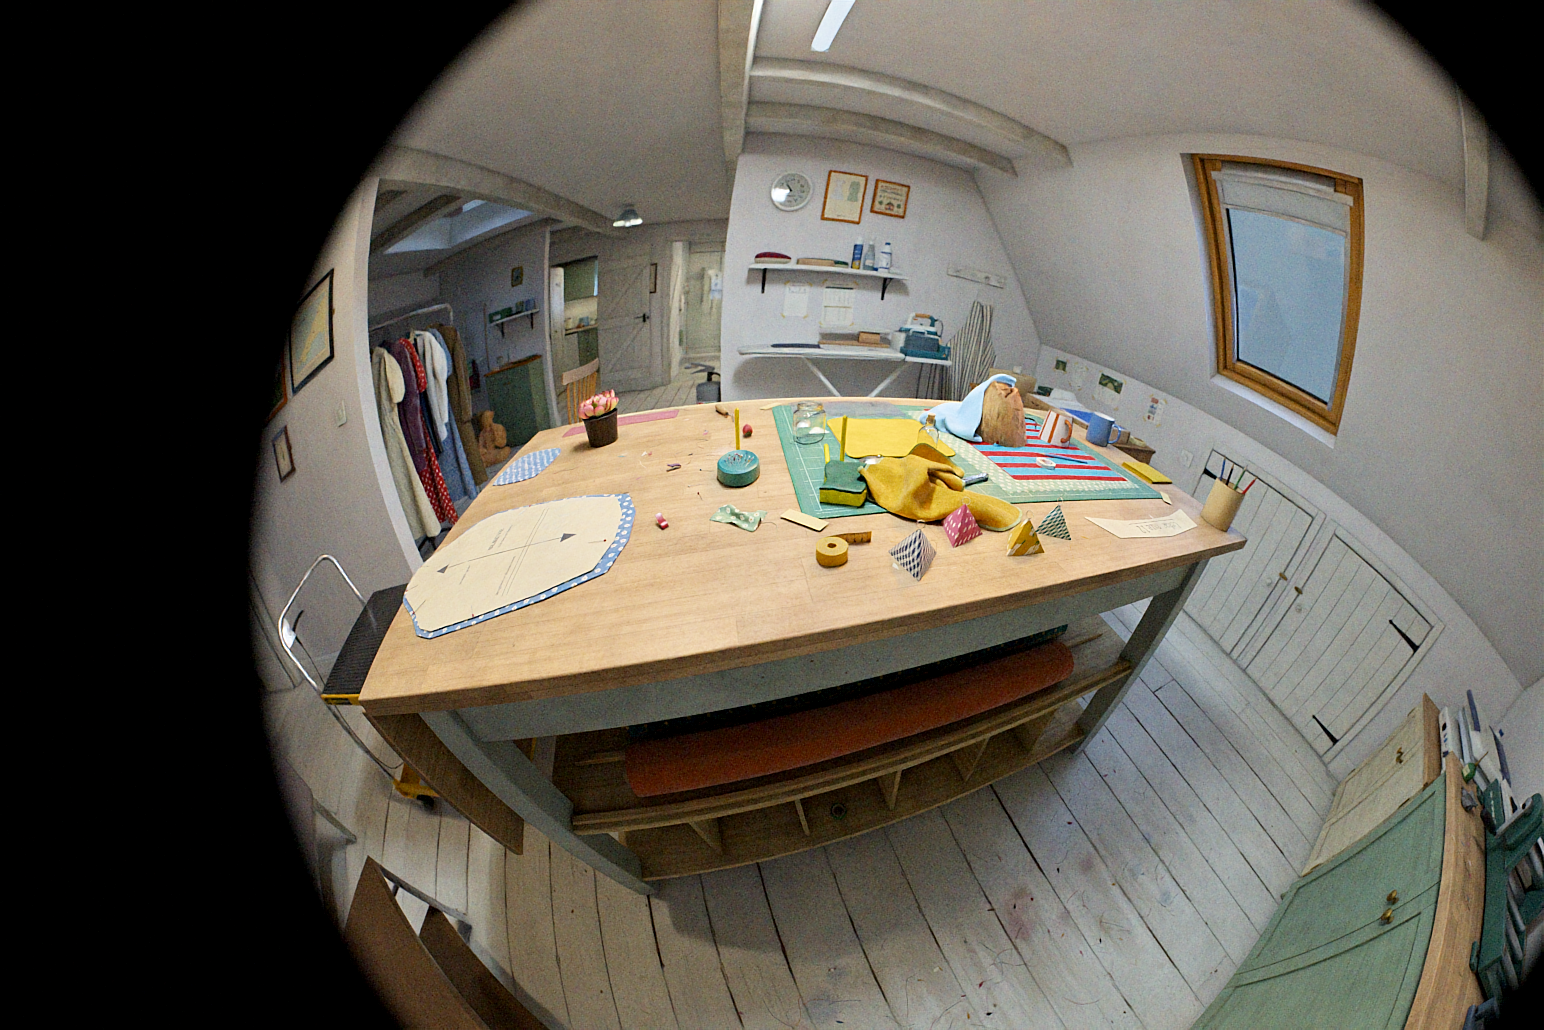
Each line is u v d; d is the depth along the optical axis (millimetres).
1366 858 539
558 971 369
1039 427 1205
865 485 596
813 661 477
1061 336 2684
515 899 443
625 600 357
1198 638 2058
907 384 2760
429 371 605
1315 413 1279
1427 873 248
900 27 494
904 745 789
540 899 497
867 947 760
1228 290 1296
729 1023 493
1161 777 1309
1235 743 1469
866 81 800
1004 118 1075
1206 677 1803
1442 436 594
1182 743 1450
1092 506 783
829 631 398
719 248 5223
